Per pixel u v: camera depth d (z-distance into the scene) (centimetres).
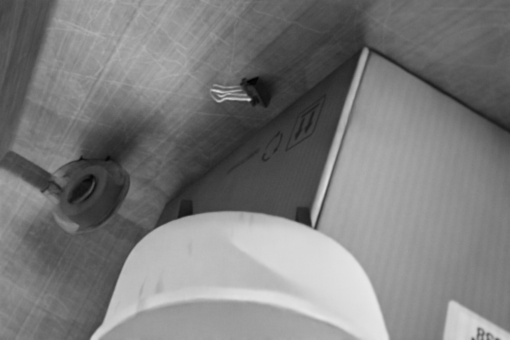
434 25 22.3
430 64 24.0
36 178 62.9
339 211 20.6
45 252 60.0
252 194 28.0
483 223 22.3
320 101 26.1
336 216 20.5
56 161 55.6
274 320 9.5
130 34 32.2
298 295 12.0
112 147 46.5
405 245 20.8
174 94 35.4
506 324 20.6
